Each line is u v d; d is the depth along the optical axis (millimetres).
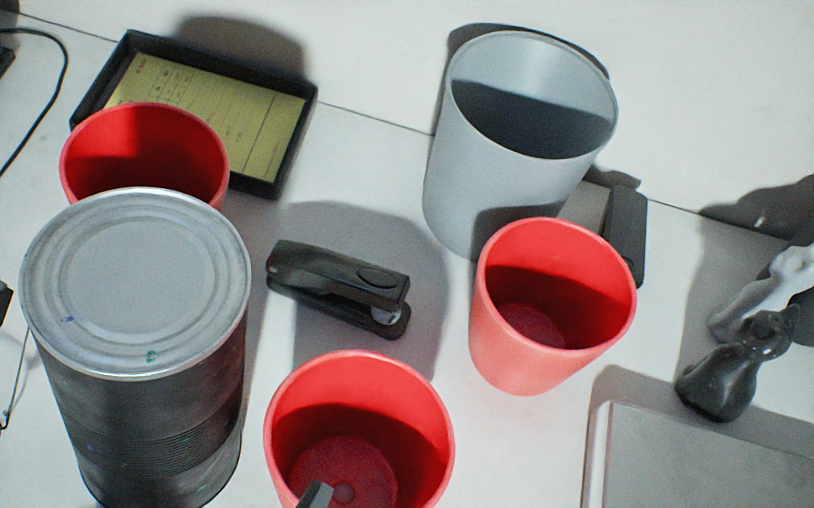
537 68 643
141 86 702
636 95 663
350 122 731
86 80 703
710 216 751
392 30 664
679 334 670
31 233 612
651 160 713
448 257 670
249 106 712
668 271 704
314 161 700
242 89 722
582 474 587
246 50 713
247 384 578
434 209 656
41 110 676
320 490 183
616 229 660
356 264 596
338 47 689
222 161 563
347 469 549
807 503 578
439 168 624
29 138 659
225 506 530
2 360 556
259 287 623
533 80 652
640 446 578
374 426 550
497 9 628
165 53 722
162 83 708
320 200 678
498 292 631
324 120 727
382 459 558
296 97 728
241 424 562
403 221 682
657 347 659
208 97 709
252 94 720
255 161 680
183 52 717
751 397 606
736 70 625
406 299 641
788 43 598
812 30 587
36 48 712
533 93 661
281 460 510
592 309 605
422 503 464
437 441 494
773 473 586
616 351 650
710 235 736
